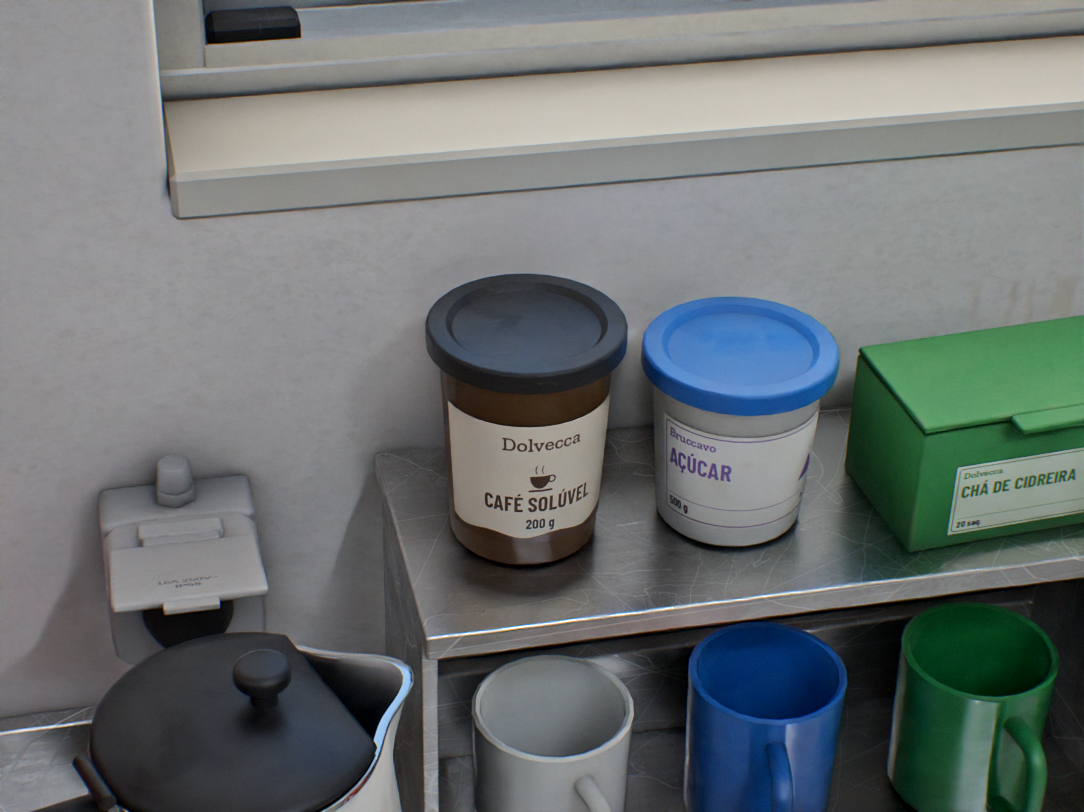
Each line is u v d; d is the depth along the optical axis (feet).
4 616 3.421
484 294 3.113
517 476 3.033
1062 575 3.203
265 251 3.163
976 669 3.721
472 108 3.267
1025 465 3.159
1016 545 3.211
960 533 3.198
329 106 3.264
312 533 3.466
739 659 3.627
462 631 3.009
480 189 3.171
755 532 3.173
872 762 3.750
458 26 3.429
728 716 3.402
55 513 3.334
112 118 2.993
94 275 3.122
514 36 3.353
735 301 3.226
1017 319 3.547
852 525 3.248
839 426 3.486
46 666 3.494
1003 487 3.171
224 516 3.253
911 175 3.343
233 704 2.746
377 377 3.329
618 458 3.393
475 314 3.066
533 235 3.250
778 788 3.335
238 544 3.136
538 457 3.014
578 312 3.077
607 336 3.001
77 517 3.348
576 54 3.389
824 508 3.285
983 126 3.308
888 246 3.408
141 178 3.054
